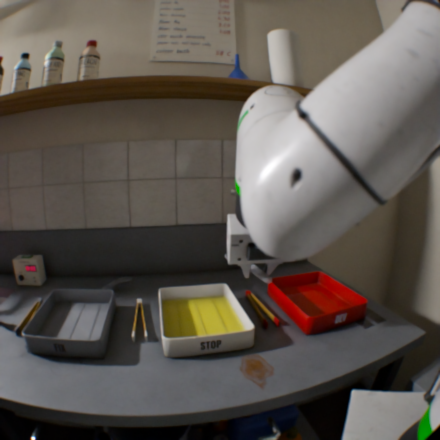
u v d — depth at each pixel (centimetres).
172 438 78.9
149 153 83.9
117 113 80.1
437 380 16.2
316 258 103.6
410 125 13.0
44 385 31.6
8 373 31.2
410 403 24.1
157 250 87.4
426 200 93.6
